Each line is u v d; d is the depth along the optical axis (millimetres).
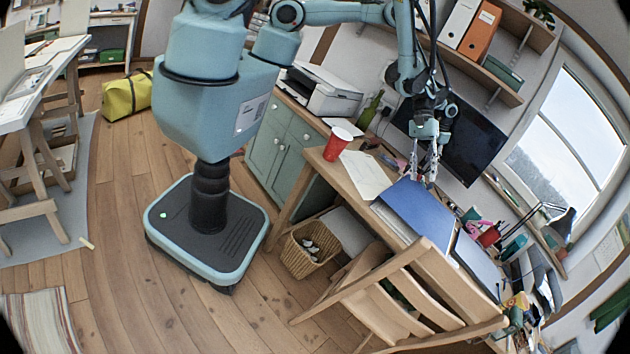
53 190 577
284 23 521
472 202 943
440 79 951
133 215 871
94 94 1320
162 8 1961
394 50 1085
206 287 817
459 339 325
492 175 983
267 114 1259
